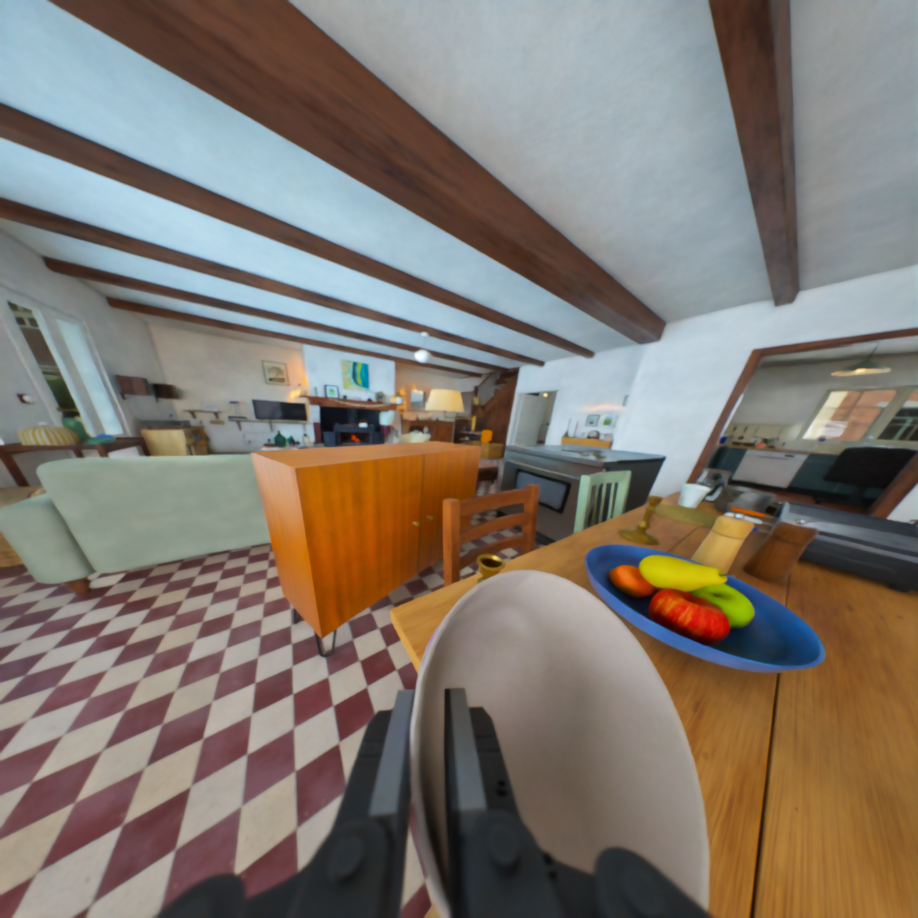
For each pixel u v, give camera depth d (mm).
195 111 1001
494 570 268
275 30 722
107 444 1858
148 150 1165
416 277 2084
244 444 4778
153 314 3056
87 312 2488
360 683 771
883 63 777
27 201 1506
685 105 902
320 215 1492
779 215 1236
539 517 1639
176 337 3829
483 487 3180
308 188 1317
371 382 5027
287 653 854
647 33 744
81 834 476
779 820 179
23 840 466
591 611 105
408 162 997
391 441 5496
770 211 1217
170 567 1275
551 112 943
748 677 284
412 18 739
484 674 101
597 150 1063
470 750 55
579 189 1242
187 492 1092
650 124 963
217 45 690
